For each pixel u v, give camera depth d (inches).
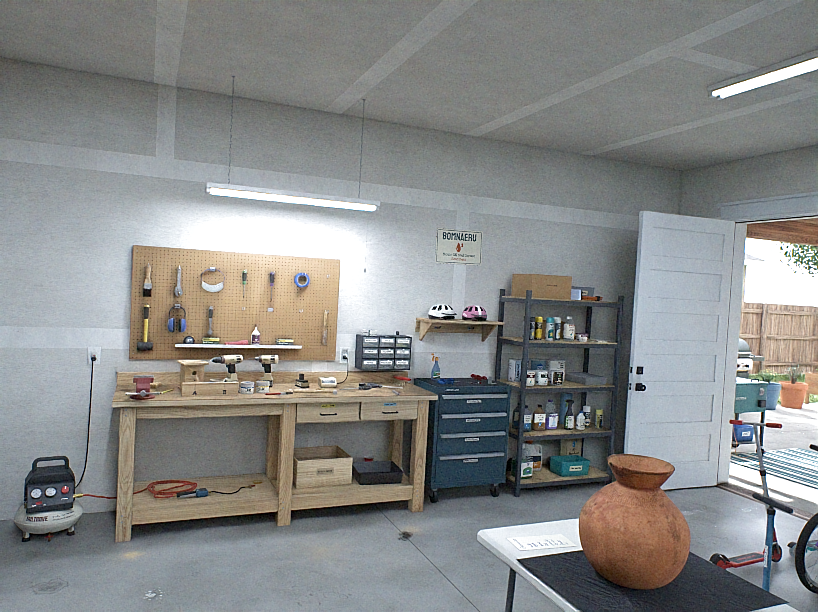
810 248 599.35
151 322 171.93
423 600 131.40
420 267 203.93
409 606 128.61
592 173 229.08
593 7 111.94
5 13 128.69
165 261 172.54
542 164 220.38
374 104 178.89
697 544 170.11
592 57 135.20
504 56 137.35
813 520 141.77
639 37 123.63
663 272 212.11
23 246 160.00
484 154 211.09
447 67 146.03
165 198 172.63
